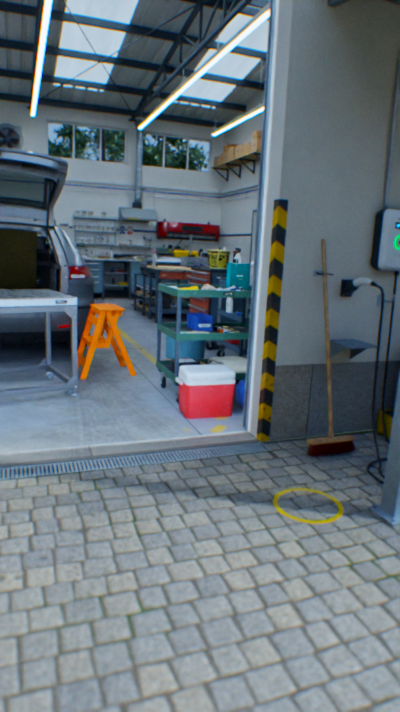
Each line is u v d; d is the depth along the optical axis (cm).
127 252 1166.8
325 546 203.5
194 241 1218.6
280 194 282.3
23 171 447.8
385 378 330.0
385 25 281.7
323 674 139.0
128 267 1142.6
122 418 345.4
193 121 1139.5
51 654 141.8
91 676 135.3
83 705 125.5
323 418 329.1
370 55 282.6
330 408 296.1
